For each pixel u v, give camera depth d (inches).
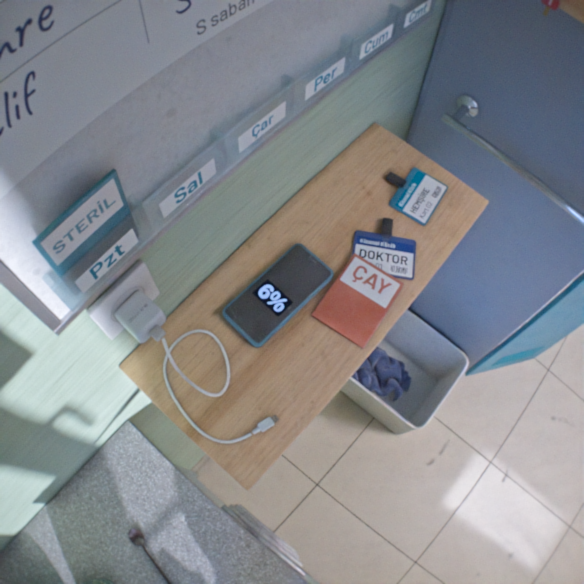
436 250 29.06
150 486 30.33
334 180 30.93
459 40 30.09
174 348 26.43
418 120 39.04
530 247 39.88
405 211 29.95
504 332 51.76
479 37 28.72
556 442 65.79
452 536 60.74
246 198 25.82
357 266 28.22
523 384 69.57
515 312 47.84
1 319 15.90
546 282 41.27
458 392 69.17
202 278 27.89
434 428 67.07
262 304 27.10
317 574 58.89
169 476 30.65
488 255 44.98
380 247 28.91
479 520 61.54
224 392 25.53
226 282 28.02
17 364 18.28
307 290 27.47
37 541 28.26
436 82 34.57
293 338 26.77
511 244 41.50
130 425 31.93
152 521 29.38
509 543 59.93
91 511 29.42
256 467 24.00
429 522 61.67
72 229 14.46
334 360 26.31
